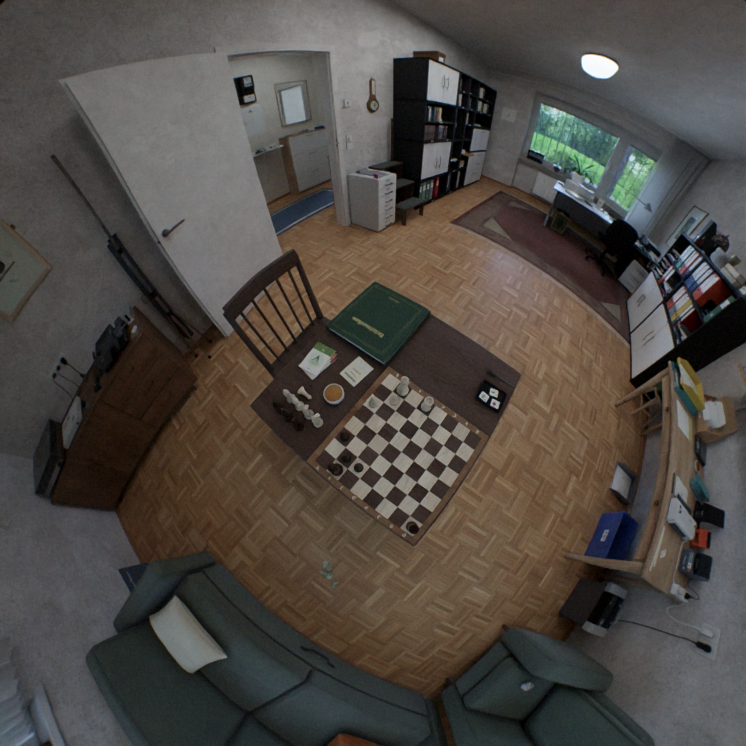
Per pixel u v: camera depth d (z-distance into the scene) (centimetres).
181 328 135.2
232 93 49.8
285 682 44.3
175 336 150.3
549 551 104.0
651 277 138.4
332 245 221.3
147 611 45.3
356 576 107.7
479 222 246.0
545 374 157.5
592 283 209.4
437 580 104.9
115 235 61.4
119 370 85.7
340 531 119.7
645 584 41.4
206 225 107.0
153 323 125.7
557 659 33.4
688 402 61.5
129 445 108.6
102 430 83.0
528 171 282.3
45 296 36.8
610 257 254.1
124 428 101.0
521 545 109.2
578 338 172.4
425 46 72.8
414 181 213.6
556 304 189.0
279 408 69.2
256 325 180.1
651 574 31.6
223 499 124.9
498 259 213.5
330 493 129.1
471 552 111.1
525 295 191.8
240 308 80.8
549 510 116.6
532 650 45.9
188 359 169.5
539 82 102.7
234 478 131.2
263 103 138.4
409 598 100.5
